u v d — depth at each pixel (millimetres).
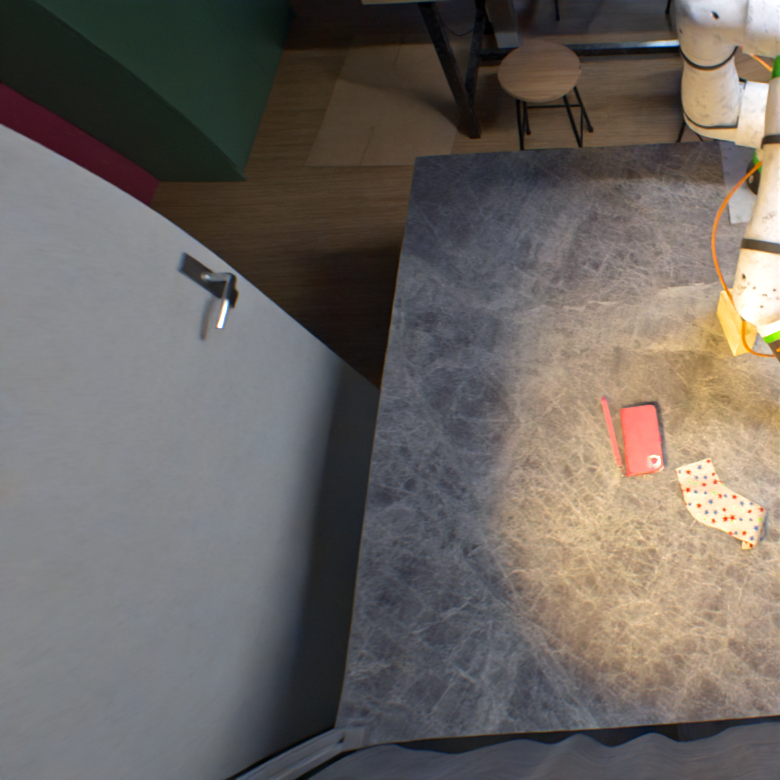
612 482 1163
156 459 1012
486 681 1018
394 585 1084
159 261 1047
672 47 2661
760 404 1231
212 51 2399
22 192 906
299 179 2545
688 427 1210
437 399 1238
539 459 1183
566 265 1378
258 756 1245
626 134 2642
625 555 1106
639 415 1204
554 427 1211
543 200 1458
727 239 1408
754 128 1267
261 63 2658
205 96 2330
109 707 985
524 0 3044
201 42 2359
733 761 784
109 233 978
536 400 1236
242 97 2519
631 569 1096
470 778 768
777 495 1153
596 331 1305
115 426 955
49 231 916
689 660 1033
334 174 2554
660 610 1067
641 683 1017
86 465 923
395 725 989
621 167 1502
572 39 2910
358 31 2955
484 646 1042
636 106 2714
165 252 1060
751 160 1457
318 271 2342
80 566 924
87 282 941
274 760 845
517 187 1476
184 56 2277
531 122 2674
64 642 924
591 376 1259
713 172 1495
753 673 1024
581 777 764
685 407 1229
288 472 1366
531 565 1100
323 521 1498
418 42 2903
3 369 860
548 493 1155
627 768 779
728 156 1504
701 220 1432
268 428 1304
